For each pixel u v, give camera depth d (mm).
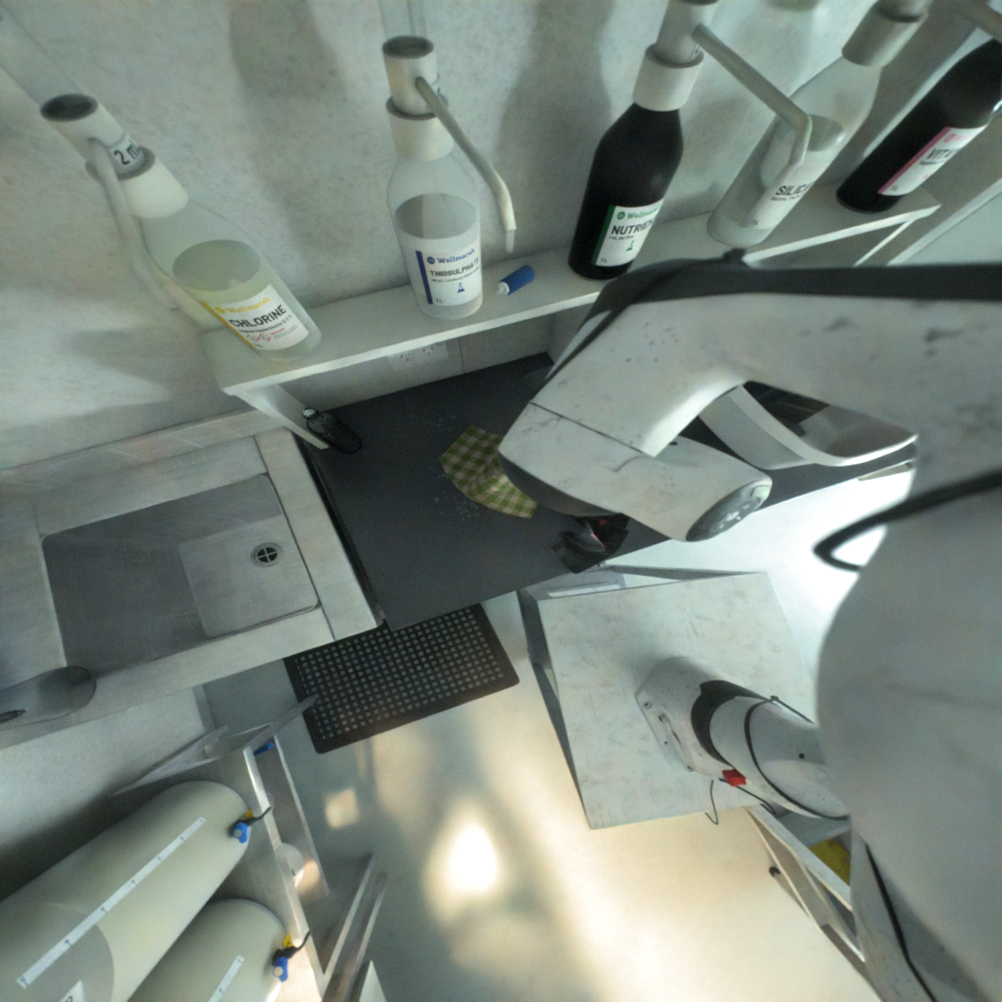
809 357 103
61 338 402
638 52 312
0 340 383
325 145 308
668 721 506
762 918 1197
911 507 62
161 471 670
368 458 681
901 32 299
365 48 260
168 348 459
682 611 590
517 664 1403
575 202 436
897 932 213
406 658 1405
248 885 895
